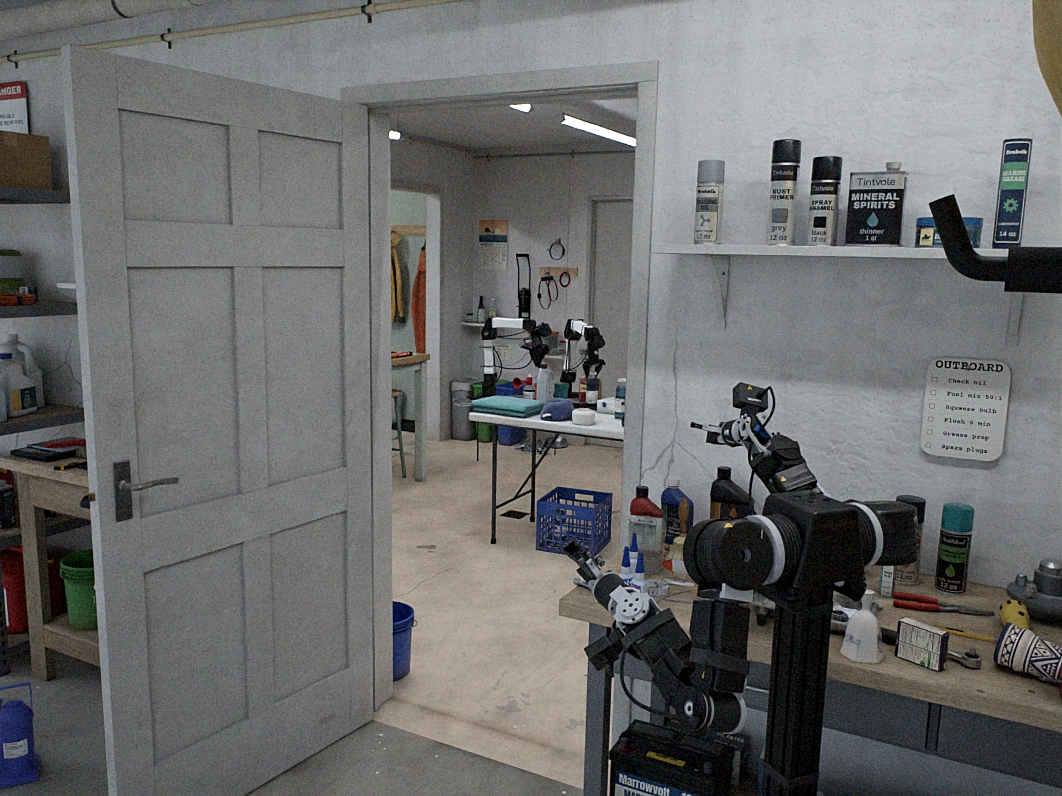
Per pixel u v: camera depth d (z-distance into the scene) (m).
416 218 7.823
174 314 2.215
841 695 1.686
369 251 2.793
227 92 2.254
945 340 2.006
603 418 4.626
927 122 1.963
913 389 2.052
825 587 1.341
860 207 1.917
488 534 4.998
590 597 1.905
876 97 2.005
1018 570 2.000
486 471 6.432
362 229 2.695
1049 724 1.471
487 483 6.099
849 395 2.122
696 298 2.267
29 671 3.289
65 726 2.920
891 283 2.043
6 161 3.135
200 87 2.189
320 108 2.509
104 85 1.990
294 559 2.636
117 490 2.121
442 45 2.517
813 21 2.045
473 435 7.500
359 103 2.670
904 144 1.991
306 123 2.474
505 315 7.530
